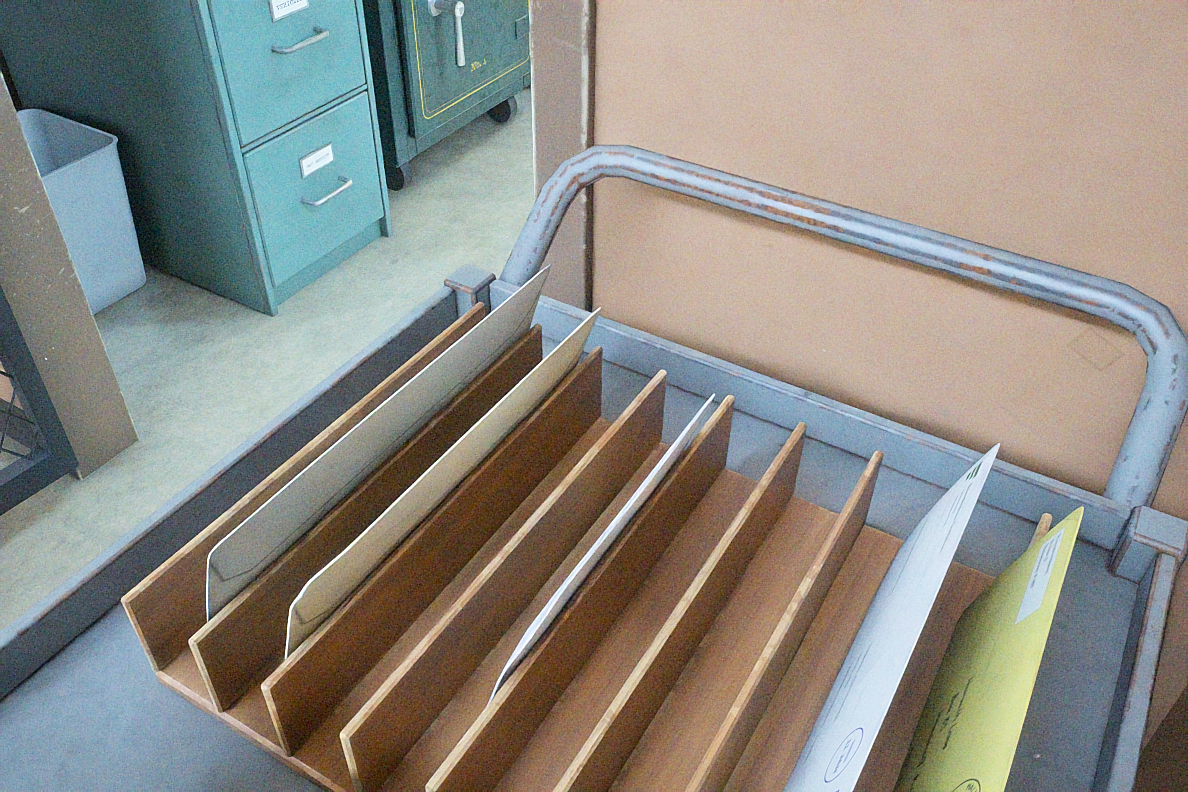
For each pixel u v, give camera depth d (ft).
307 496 1.422
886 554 1.699
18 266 4.863
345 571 1.327
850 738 1.158
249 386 6.302
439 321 2.179
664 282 2.665
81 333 5.304
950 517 1.416
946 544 1.341
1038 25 1.855
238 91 5.942
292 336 6.705
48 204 4.888
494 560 1.457
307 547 1.490
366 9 7.077
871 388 2.506
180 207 6.705
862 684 1.265
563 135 2.519
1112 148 1.905
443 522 1.547
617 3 2.281
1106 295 1.853
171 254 7.094
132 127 6.482
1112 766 1.347
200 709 1.486
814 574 1.445
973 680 1.310
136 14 5.832
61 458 5.306
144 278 7.122
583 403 1.861
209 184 6.388
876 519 1.805
